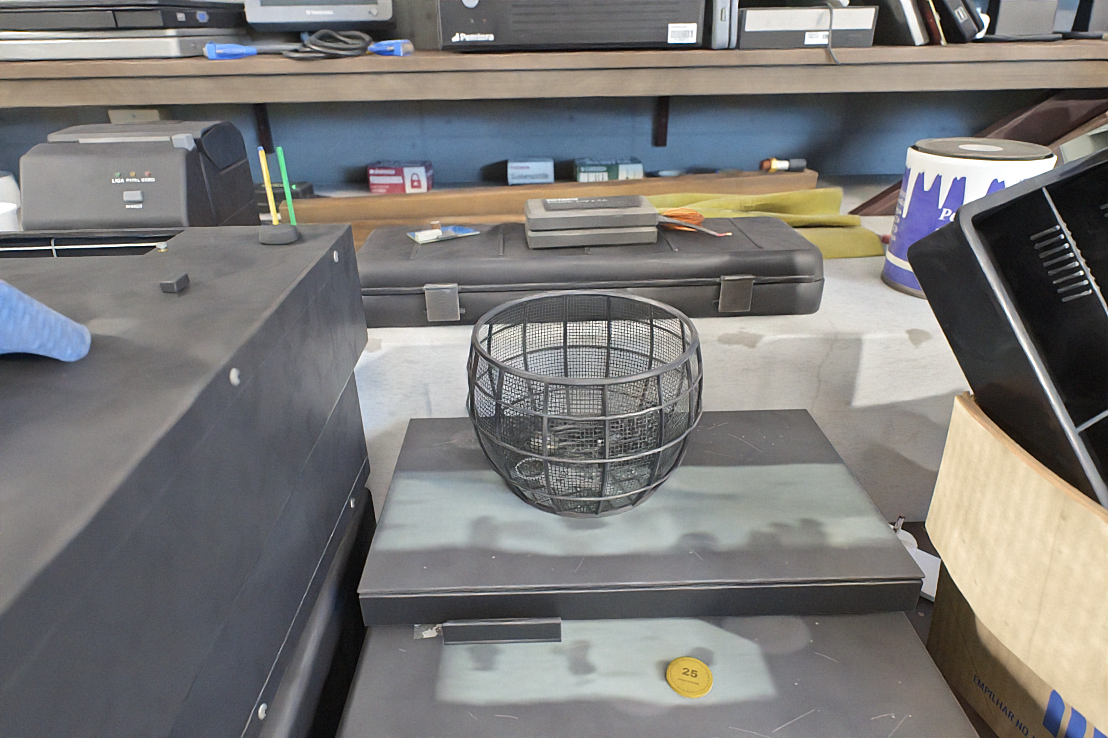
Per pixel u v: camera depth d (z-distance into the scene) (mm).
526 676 373
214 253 398
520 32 755
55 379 256
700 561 408
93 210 603
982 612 360
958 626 437
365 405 567
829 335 542
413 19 988
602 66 746
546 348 533
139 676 205
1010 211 367
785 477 480
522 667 378
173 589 225
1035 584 322
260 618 326
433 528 437
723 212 726
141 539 208
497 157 1078
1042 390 320
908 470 602
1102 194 377
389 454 590
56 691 170
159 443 218
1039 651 330
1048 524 306
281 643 350
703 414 560
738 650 386
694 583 394
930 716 349
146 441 217
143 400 241
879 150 1077
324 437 416
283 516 354
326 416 392
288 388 334
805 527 434
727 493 465
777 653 385
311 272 371
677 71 754
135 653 203
